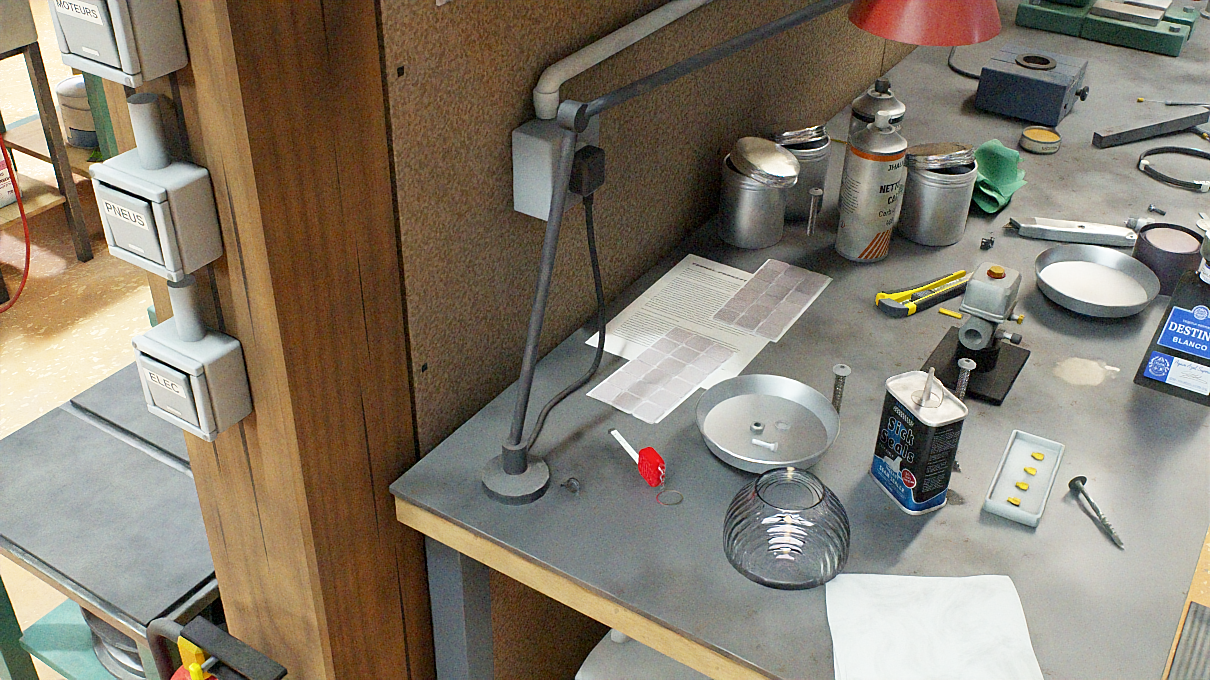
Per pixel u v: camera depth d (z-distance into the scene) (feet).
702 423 3.791
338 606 3.629
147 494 5.415
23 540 5.156
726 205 4.832
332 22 2.815
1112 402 4.048
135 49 2.520
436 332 3.607
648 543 3.442
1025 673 3.024
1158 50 6.825
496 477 3.589
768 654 3.108
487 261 3.723
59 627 6.112
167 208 2.730
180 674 3.605
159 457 5.672
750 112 5.123
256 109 2.698
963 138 5.820
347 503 3.496
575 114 3.016
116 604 4.860
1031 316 4.490
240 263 2.922
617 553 3.406
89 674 5.865
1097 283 4.600
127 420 5.860
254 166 2.749
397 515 3.701
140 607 4.849
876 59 6.346
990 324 4.013
